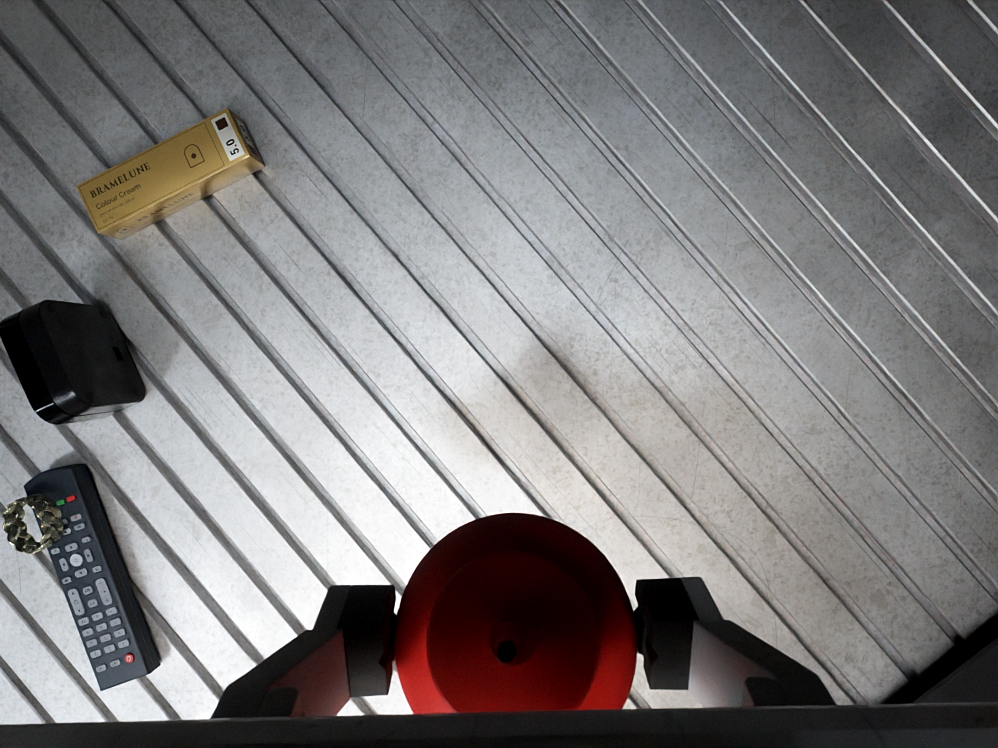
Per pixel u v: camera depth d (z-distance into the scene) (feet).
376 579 1.959
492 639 0.417
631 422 1.891
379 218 1.926
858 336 1.840
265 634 1.989
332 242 1.938
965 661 1.845
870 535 1.892
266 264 1.995
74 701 2.039
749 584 1.881
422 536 1.951
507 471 1.925
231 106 1.948
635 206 1.872
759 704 0.365
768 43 1.833
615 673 0.467
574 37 1.871
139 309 1.986
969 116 1.802
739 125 1.883
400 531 1.950
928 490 1.839
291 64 1.931
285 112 1.937
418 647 0.480
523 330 1.906
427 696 0.470
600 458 1.901
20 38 1.987
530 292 1.901
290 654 0.415
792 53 1.830
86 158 1.984
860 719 0.324
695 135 1.855
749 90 1.841
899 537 1.848
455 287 1.916
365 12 1.911
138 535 2.008
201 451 1.986
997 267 1.808
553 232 1.891
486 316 1.912
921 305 1.825
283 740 0.319
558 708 0.431
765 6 1.831
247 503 1.981
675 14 1.849
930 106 1.808
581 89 1.873
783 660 0.398
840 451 1.852
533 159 1.928
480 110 1.896
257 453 1.974
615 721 0.327
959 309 1.818
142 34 2.001
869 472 1.848
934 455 1.835
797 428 1.859
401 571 1.953
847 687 1.909
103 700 2.032
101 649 1.944
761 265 1.853
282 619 1.984
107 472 2.051
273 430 2.009
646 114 1.901
